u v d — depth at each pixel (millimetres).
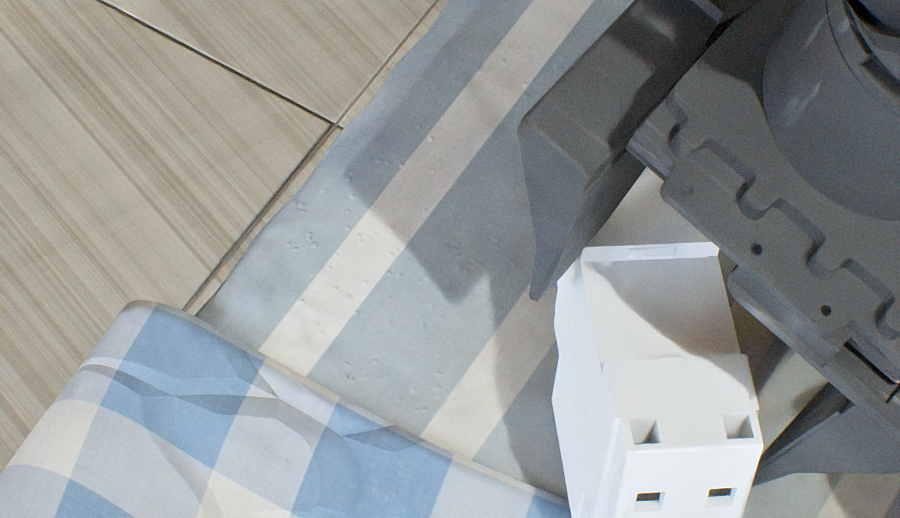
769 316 528
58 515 627
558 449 652
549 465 649
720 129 521
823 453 556
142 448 642
